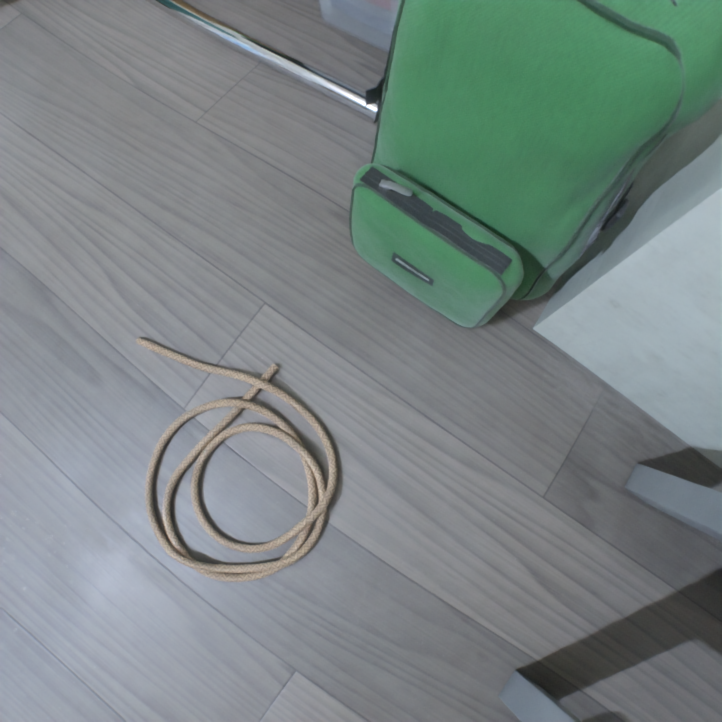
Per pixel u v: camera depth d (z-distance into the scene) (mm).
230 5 665
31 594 452
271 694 437
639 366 446
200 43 644
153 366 519
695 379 393
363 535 482
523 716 387
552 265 412
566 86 231
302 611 461
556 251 378
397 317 541
